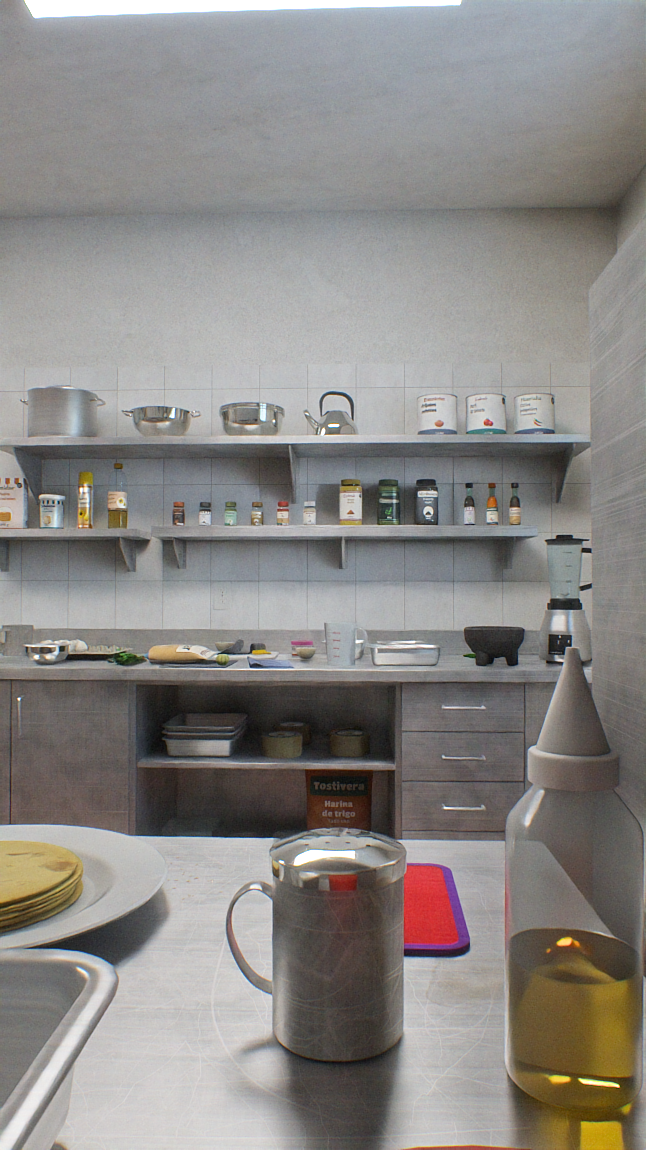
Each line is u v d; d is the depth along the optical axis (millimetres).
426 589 3329
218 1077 372
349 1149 323
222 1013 431
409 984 464
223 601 3353
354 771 2977
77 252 3420
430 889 605
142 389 3395
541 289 3341
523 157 2960
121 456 3332
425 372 3351
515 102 2625
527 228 3350
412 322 3358
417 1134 332
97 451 3216
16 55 2388
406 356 3356
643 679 552
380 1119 342
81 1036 288
